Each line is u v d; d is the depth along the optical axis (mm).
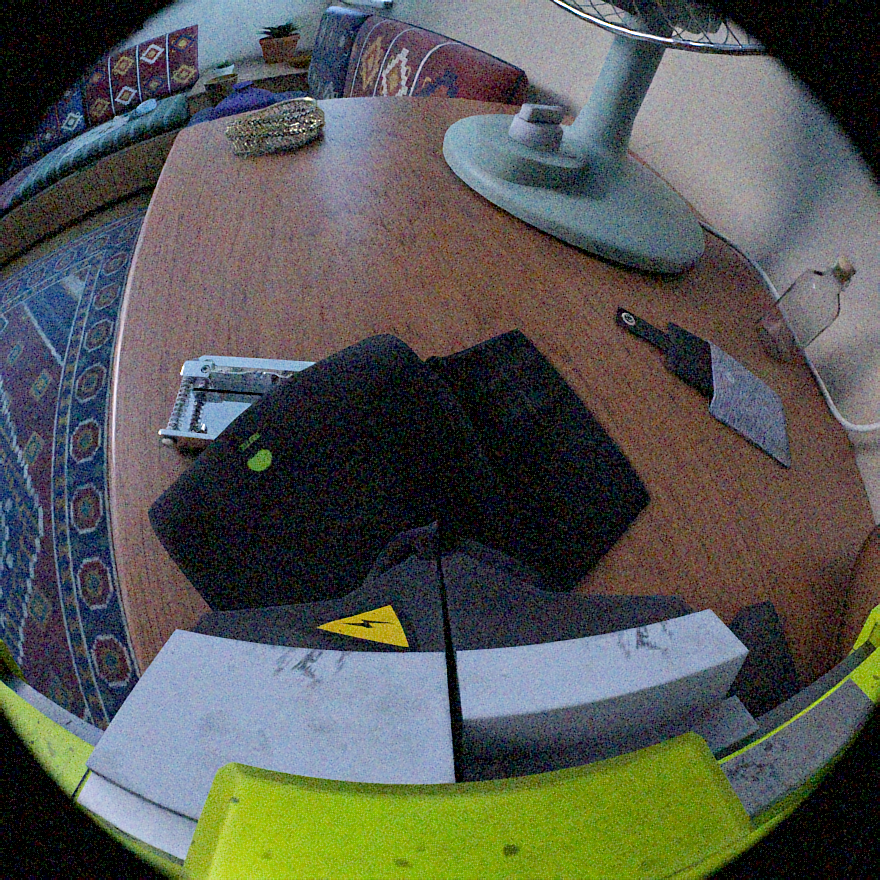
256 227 171
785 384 204
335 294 158
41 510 731
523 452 139
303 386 106
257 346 142
